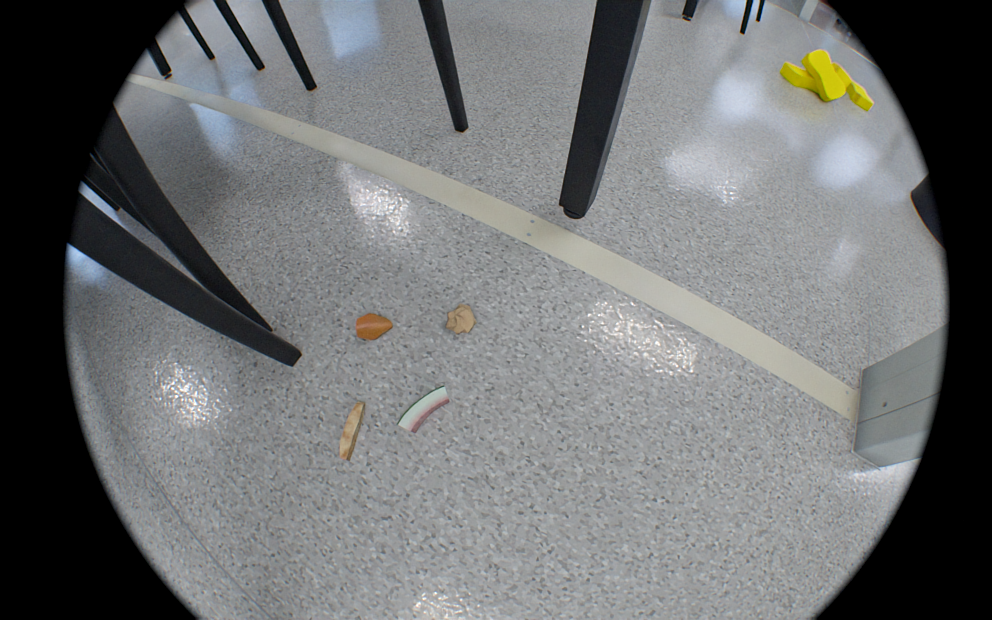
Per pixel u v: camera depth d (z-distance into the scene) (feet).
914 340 1.507
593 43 1.019
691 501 1.184
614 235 1.763
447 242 1.717
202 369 1.369
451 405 1.356
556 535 1.138
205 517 1.065
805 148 2.327
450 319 1.425
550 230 1.757
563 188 1.651
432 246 1.705
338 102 2.337
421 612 0.990
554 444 1.294
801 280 1.679
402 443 1.280
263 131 2.204
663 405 1.366
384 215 1.795
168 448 1.178
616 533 1.138
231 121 2.313
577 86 2.453
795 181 2.091
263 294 1.563
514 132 2.138
